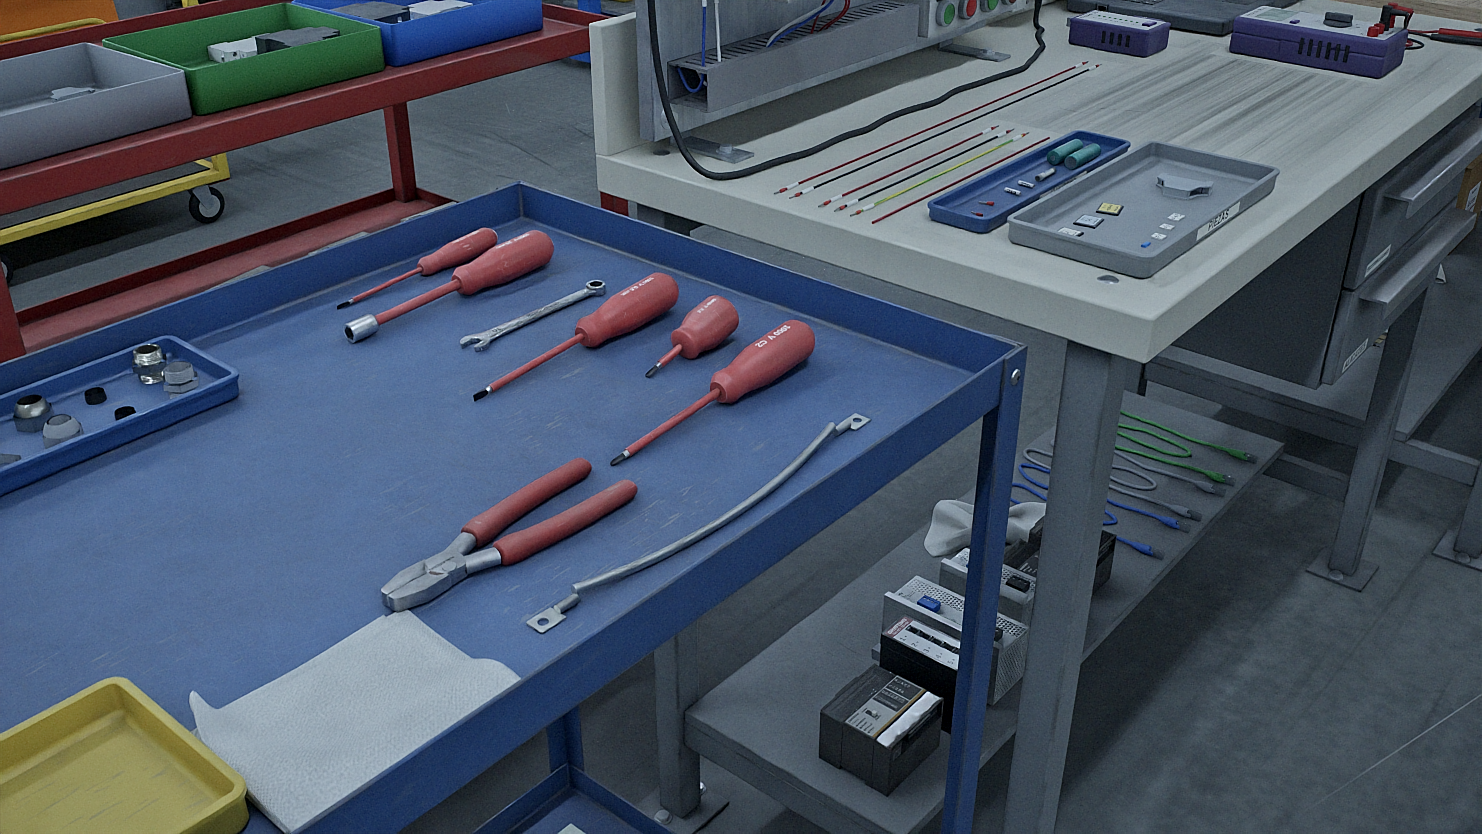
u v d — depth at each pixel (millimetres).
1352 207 1574
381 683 711
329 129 4377
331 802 626
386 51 1725
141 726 680
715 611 2175
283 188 3894
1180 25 1809
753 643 2105
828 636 1822
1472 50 1738
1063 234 1119
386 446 934
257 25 1793
